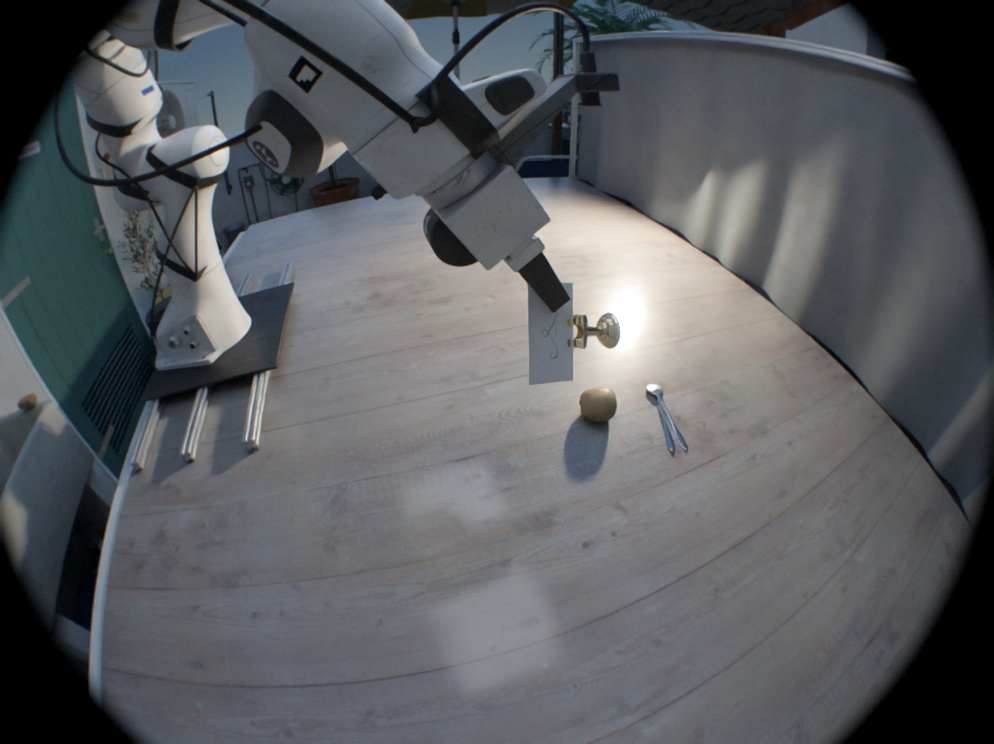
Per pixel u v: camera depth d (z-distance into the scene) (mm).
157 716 172
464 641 301
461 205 241
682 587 326
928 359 370
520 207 252
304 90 173
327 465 455
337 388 560
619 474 442
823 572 298
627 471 445
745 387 546
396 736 223
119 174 342
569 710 244
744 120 663
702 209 904
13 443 524
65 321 916
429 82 179
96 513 745
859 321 535
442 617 320
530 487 434
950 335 315
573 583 344
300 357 617
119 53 200
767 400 522
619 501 414
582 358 604
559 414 518
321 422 509
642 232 1028
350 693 252
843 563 298
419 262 867
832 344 616
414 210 1164
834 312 593
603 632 301
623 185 1259
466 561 367
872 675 174
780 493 394
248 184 3052
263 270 897
